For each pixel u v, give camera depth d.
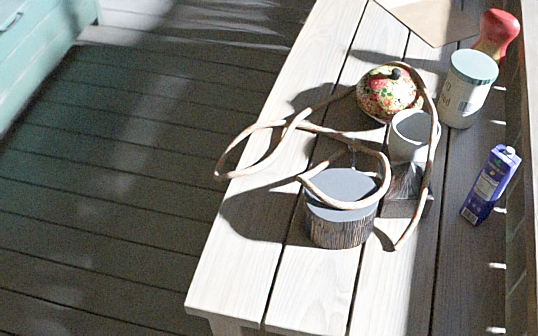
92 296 1.483
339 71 1.097
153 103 1.977
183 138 1.923
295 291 0.787
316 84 1.050
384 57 1.160
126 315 1.490
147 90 2.007
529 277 0.817
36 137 1.720
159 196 1.755
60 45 1.866
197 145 1.924
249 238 0.813
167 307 1.549
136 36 2.169
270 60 2.302
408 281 0.853
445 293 0.861
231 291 0.755
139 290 1.548
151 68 2.082
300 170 0.916
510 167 0.834
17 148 1.667
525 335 0.889
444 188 0.995
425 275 0.869
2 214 1.511
